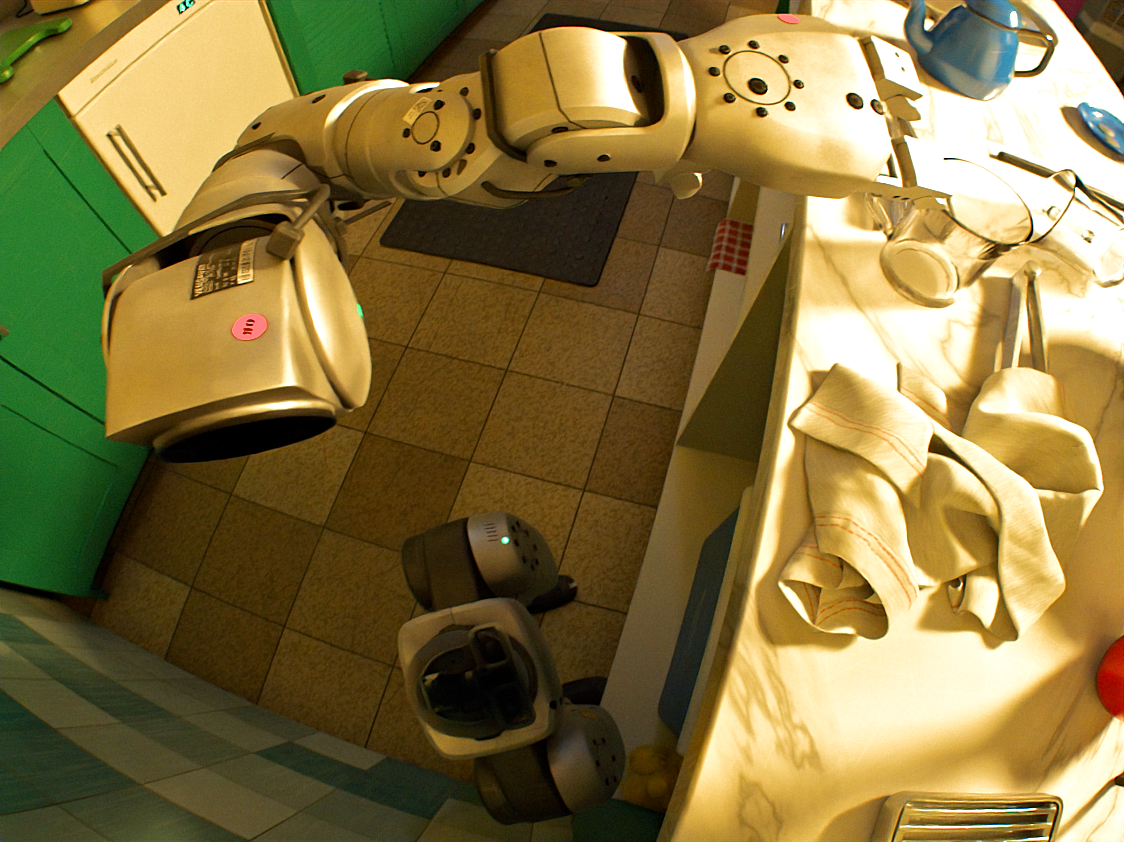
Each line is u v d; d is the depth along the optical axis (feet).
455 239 5.105
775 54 0.640
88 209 2.722
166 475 4.120
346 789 2.465
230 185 0.656
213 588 3.766
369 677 3.572
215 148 3.623
